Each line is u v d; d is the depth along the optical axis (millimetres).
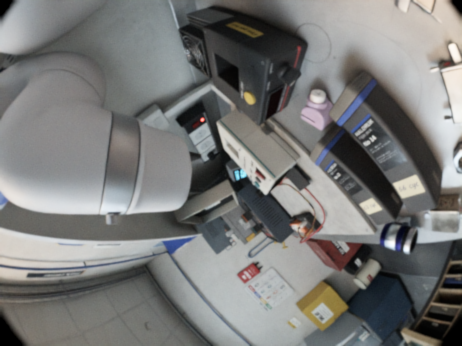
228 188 855
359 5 73
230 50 186
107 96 319
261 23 183
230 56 196
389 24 63
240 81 224
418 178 91
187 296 1913
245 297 1867
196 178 1052
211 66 261
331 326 1342
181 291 1946
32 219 134
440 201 87
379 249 1436
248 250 2126
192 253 2163
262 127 390
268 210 797
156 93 423
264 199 819
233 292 1910
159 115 447
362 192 183
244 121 403
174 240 1199
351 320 1173
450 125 56
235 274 2011
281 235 745
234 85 261
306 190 427
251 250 2085
